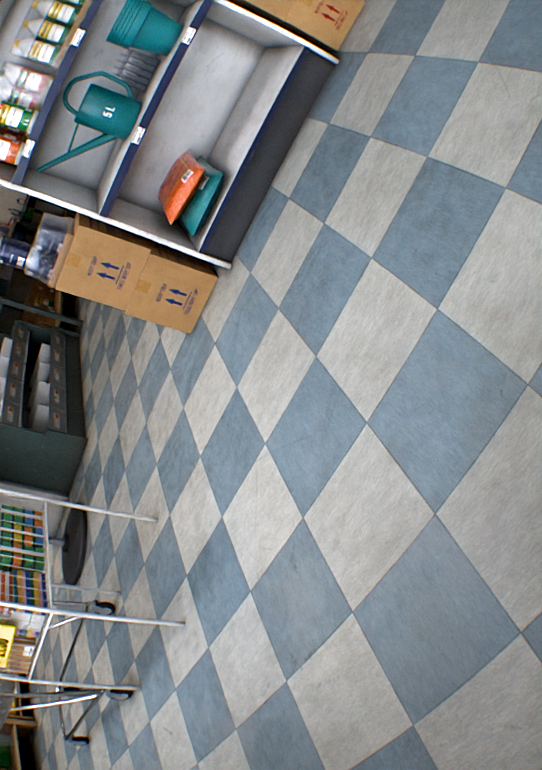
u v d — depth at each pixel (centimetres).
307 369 148.3
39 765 313.3
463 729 75.5
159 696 173.3
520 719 67.4
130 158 178.9
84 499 318.3
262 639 132.5
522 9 102.8
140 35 163.0
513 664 73.0
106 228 202.9
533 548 77.8
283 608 129.1
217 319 208.9
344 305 141.0
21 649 158.8
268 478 150.8
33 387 407.1
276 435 153.1
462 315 105.1
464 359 102.1
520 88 101.2
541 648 69.9
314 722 106.5
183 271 213.0
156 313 218.9
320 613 117.1
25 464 335.9
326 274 152.0
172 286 214.9
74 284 201.1
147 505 224.2
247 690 131.2
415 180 127.5
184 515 190.9
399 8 151.9
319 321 149.1
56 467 345.0
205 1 156.0
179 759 150.0
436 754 77.6
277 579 134.6
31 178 190.6
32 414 386.2
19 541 169.9
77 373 411.6
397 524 105.8
